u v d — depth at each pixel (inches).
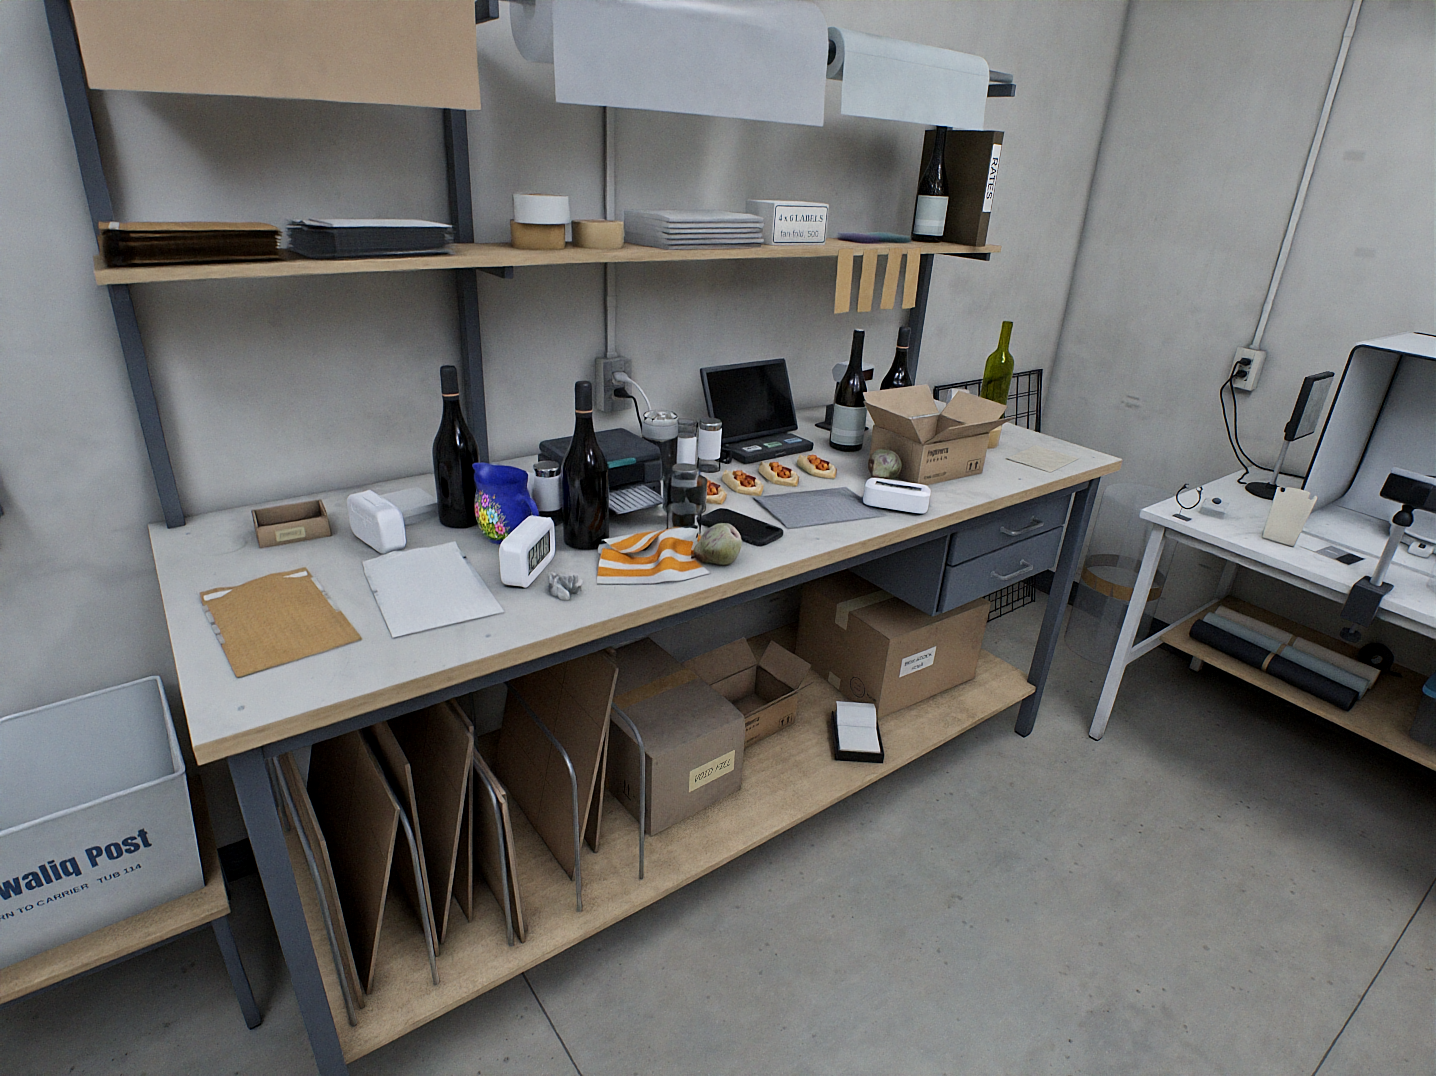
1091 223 110.99
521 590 51.05
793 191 80.39
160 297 52.79
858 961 67.61
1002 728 97.50
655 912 71.20
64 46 43.82
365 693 40.66
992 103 92.39
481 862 63.65
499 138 61.95
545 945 59.33
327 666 42.56
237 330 56.26
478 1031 60.40
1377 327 87.32
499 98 60.83
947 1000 64.61
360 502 54.46
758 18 58.58
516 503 55.22
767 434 78.98
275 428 60.17
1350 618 69.97
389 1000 54.62
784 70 61.28
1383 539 79.22
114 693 57.77
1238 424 101.41
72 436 52.66
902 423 69.34
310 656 43.30
